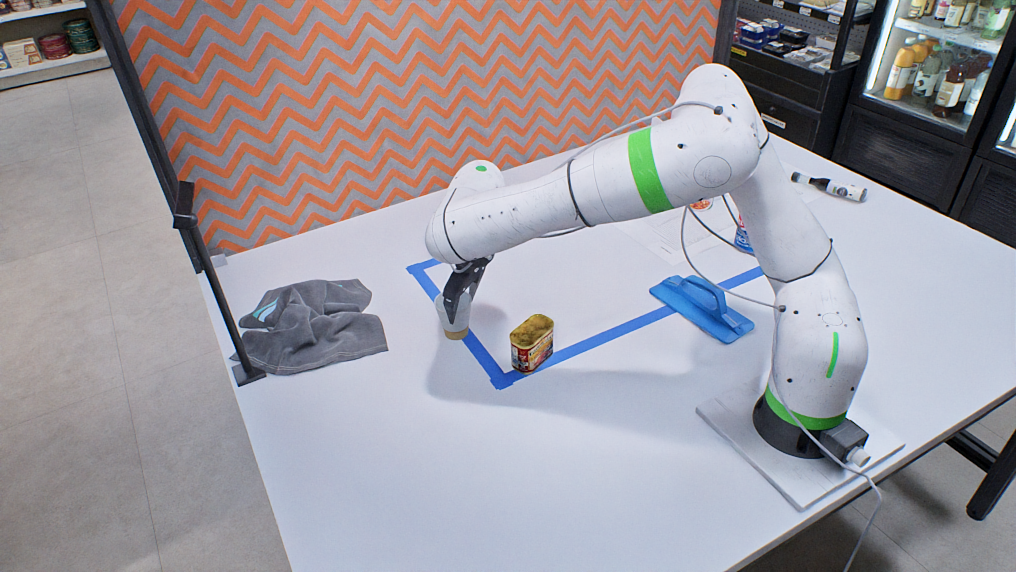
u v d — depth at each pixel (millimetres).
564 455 1223
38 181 3872
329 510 1157
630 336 1462
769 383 1178
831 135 3429
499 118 1966
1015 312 1460
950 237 1687
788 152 2075
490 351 1447
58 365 2636
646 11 2018
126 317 2851
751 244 1215
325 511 1156
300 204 1804
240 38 1518
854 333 1059
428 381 1386
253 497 2111
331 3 1573
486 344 1465
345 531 1124
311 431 1297
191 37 1470
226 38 1504
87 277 3095
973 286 1535
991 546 1863
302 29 1572
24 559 1981
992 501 1855
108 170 3937
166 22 1432
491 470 1205
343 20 1607
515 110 1978
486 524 1121
